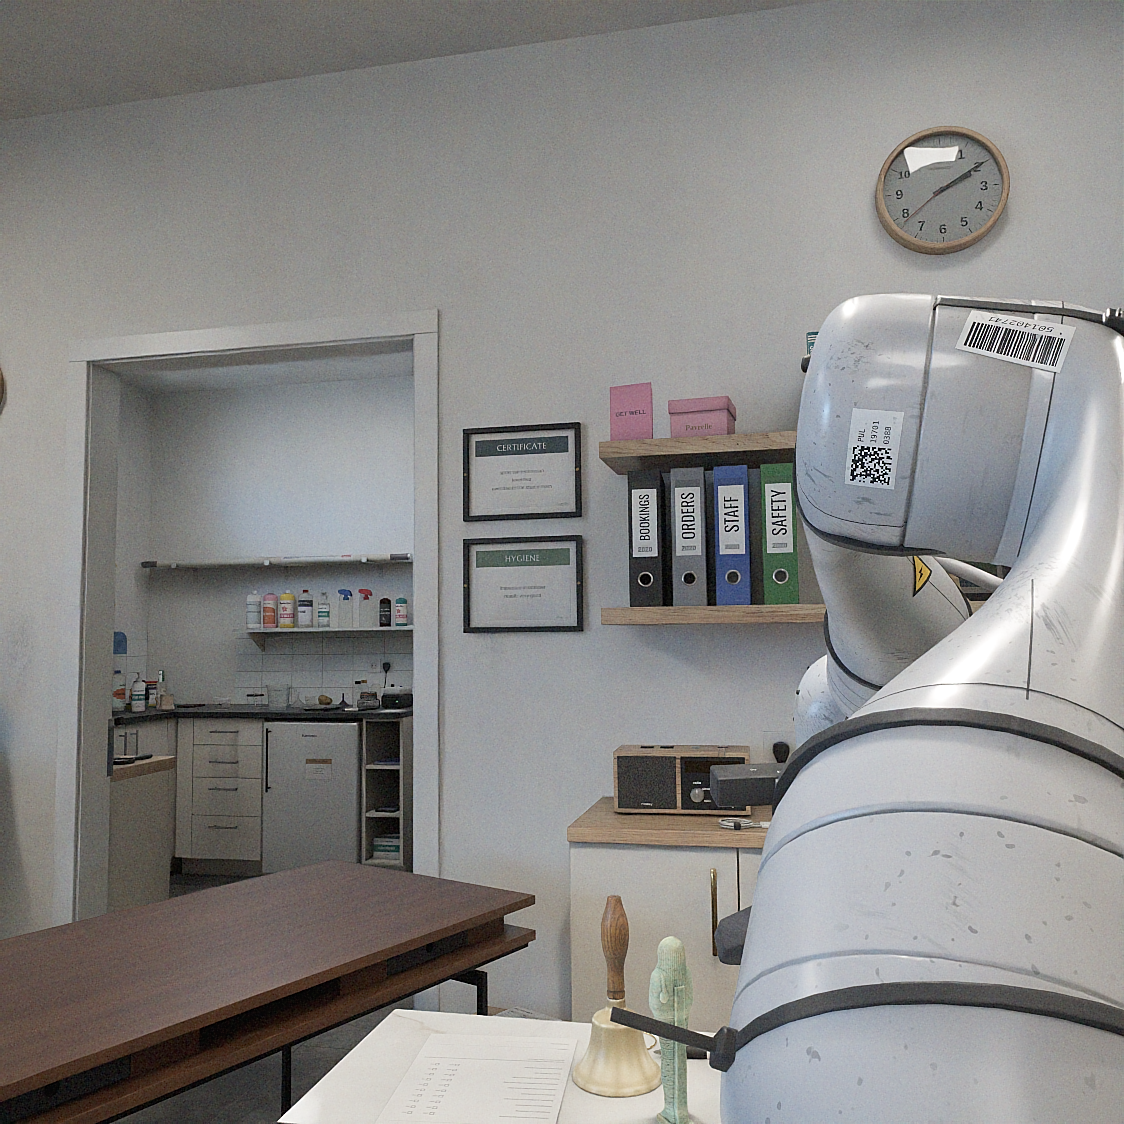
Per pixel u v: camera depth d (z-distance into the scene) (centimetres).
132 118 293.1
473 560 259.2
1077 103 235.5
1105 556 24.7
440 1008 252.8
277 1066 303.6
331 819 530.1
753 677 242.0
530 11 253.3
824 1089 16.4
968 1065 15.6
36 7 249.4
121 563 607.7
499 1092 87.1
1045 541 26.6
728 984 200.2
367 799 533.1
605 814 222.0
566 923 247.5
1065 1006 15.9
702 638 245.4
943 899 17.6
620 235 257.7
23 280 297.3
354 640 599.0
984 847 18.2
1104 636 22.5
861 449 32.3
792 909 19.5
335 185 276.8
